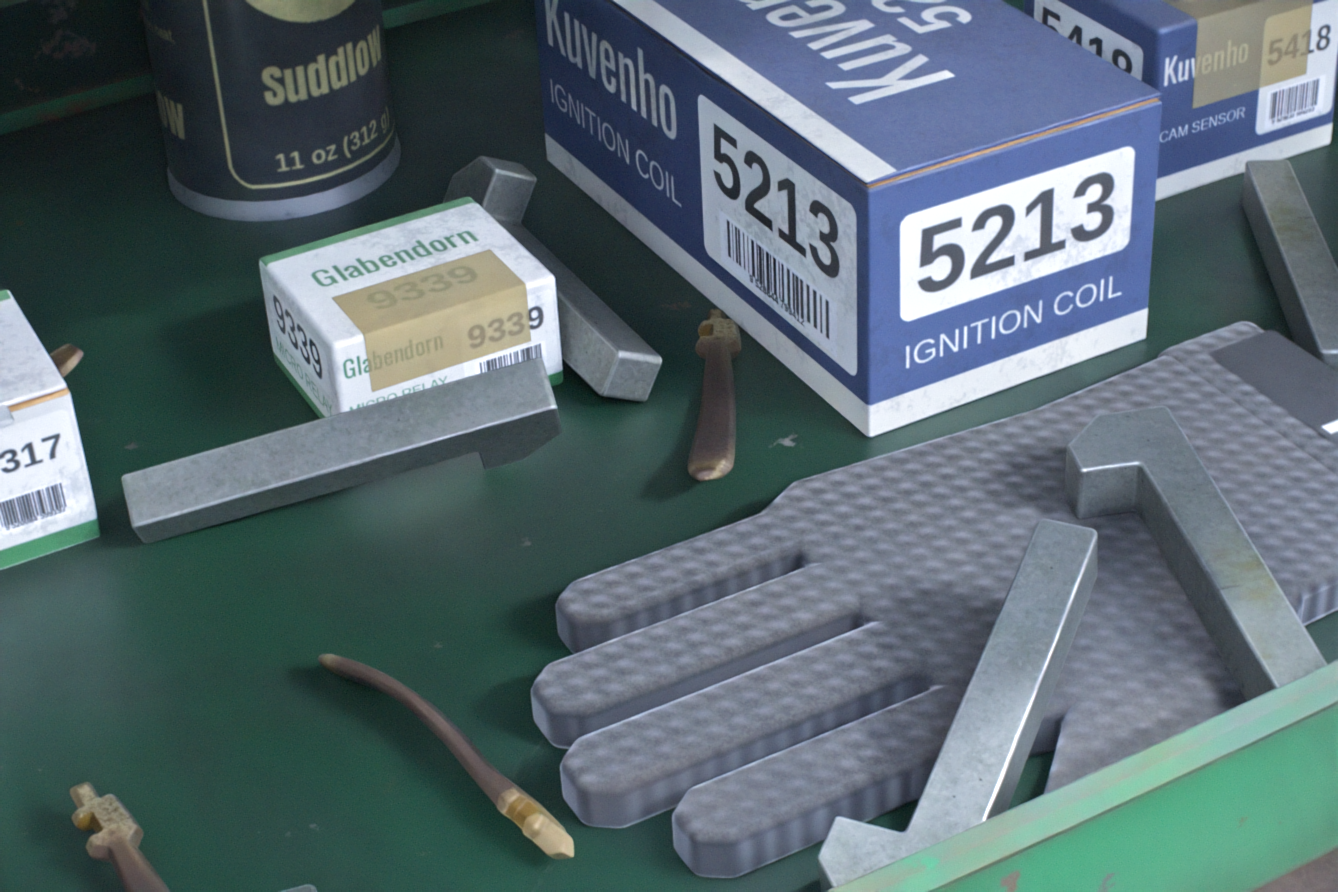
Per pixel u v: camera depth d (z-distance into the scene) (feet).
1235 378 1.725
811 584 1.549
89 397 1.847
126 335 1.924
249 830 1.426
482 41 2.370
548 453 1.752
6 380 1.621
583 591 1.554
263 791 1.455
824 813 1.381
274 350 1.863
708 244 1.891
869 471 1.652
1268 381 1.717
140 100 2.299
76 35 2.259
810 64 1.789
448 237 1.833
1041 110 1.708
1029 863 1.216
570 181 2.108
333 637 1.581
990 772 1.342
